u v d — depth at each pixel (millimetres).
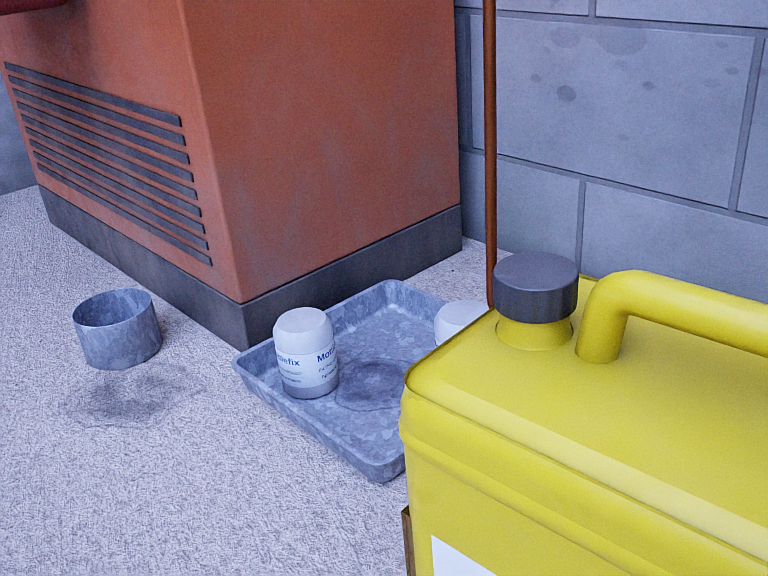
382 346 929
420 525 408
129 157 972
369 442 772
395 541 657
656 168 892
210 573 643
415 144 1006
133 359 936
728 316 309
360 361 904
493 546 368
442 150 1047
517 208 1087
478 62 1035
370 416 809
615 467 307
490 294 659
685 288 325
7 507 736
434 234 1093
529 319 372
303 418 759
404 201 1027
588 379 357
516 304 371
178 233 939
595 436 322
